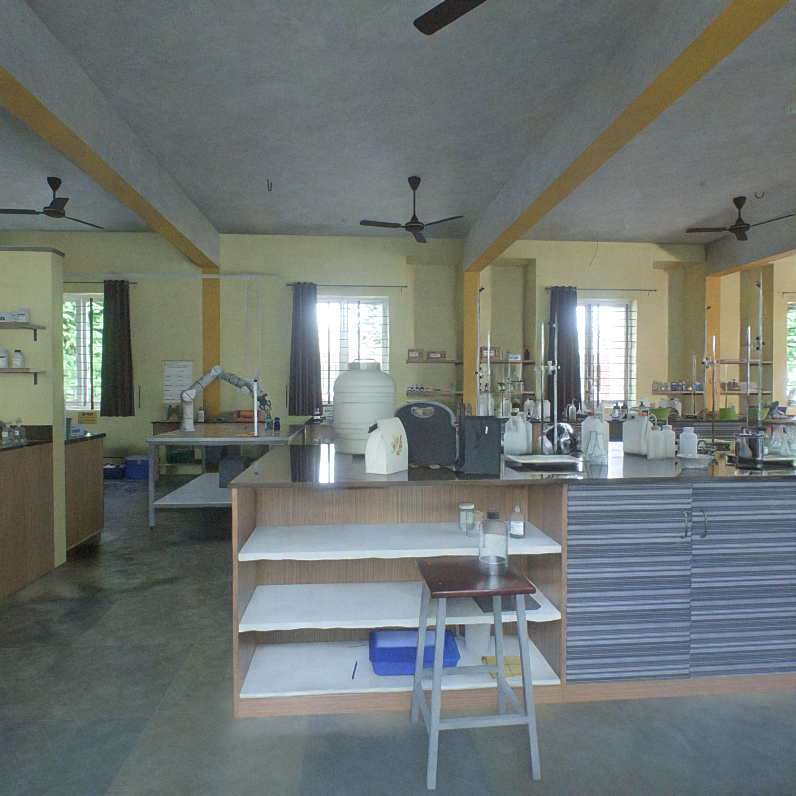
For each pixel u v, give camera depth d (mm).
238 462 5542
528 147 5027
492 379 8752
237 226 7490
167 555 4040
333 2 3123
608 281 8310
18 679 2308
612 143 3834
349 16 3243
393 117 4468
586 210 6818
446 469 2356
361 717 2050
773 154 5153
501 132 4731
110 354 7607
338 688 2087
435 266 8651
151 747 1874
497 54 3616
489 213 6632
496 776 1735
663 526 2163
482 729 1976
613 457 2753
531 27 3341
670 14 2881
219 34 3405
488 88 4031
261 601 2260
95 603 3133
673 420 5842
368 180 5833
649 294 8364
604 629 2151
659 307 8953
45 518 3637
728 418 5986
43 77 3290
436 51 3585
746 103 4226
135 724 2003
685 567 2173
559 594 2158
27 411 3719
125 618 2930
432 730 1687
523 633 1738
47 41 3331
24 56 3093
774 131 4687
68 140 3771
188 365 7821
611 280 8313
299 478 2125
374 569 2489
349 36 3429
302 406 7937
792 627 2214
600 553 2145
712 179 5785
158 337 7801
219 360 7872
